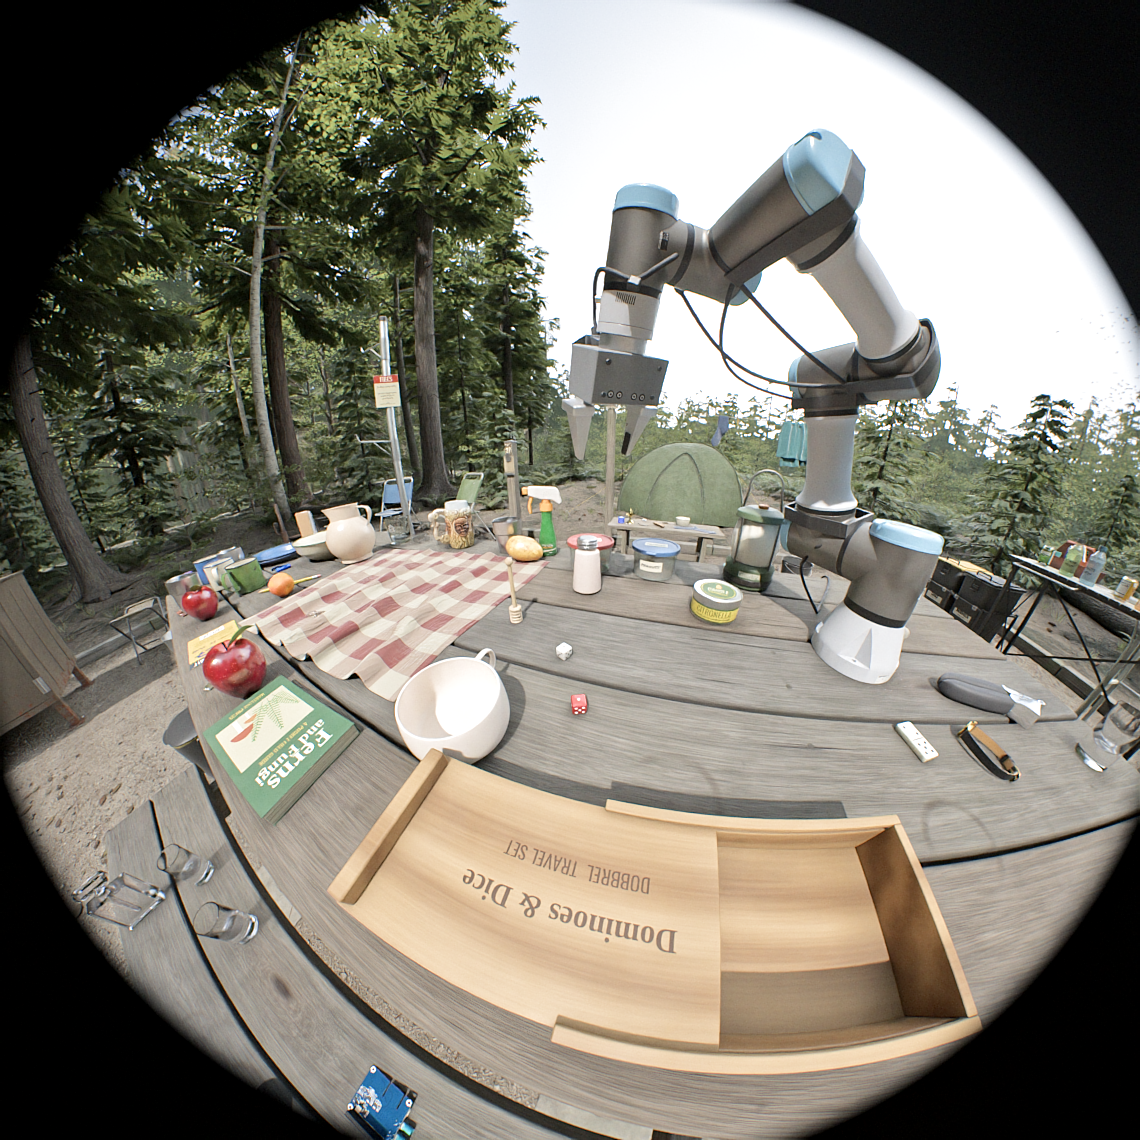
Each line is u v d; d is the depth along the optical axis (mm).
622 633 386
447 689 263
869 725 201
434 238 4340
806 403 267
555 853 115
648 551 524
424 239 3808
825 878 98
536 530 3387
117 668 690
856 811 133
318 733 188
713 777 188
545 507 637
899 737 178
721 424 1974
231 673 192
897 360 142
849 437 251
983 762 113
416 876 94
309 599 418
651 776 195
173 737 406
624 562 649
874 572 244
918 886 55
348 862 84
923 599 431
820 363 199
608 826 129
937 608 389
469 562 650
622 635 382
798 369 256
